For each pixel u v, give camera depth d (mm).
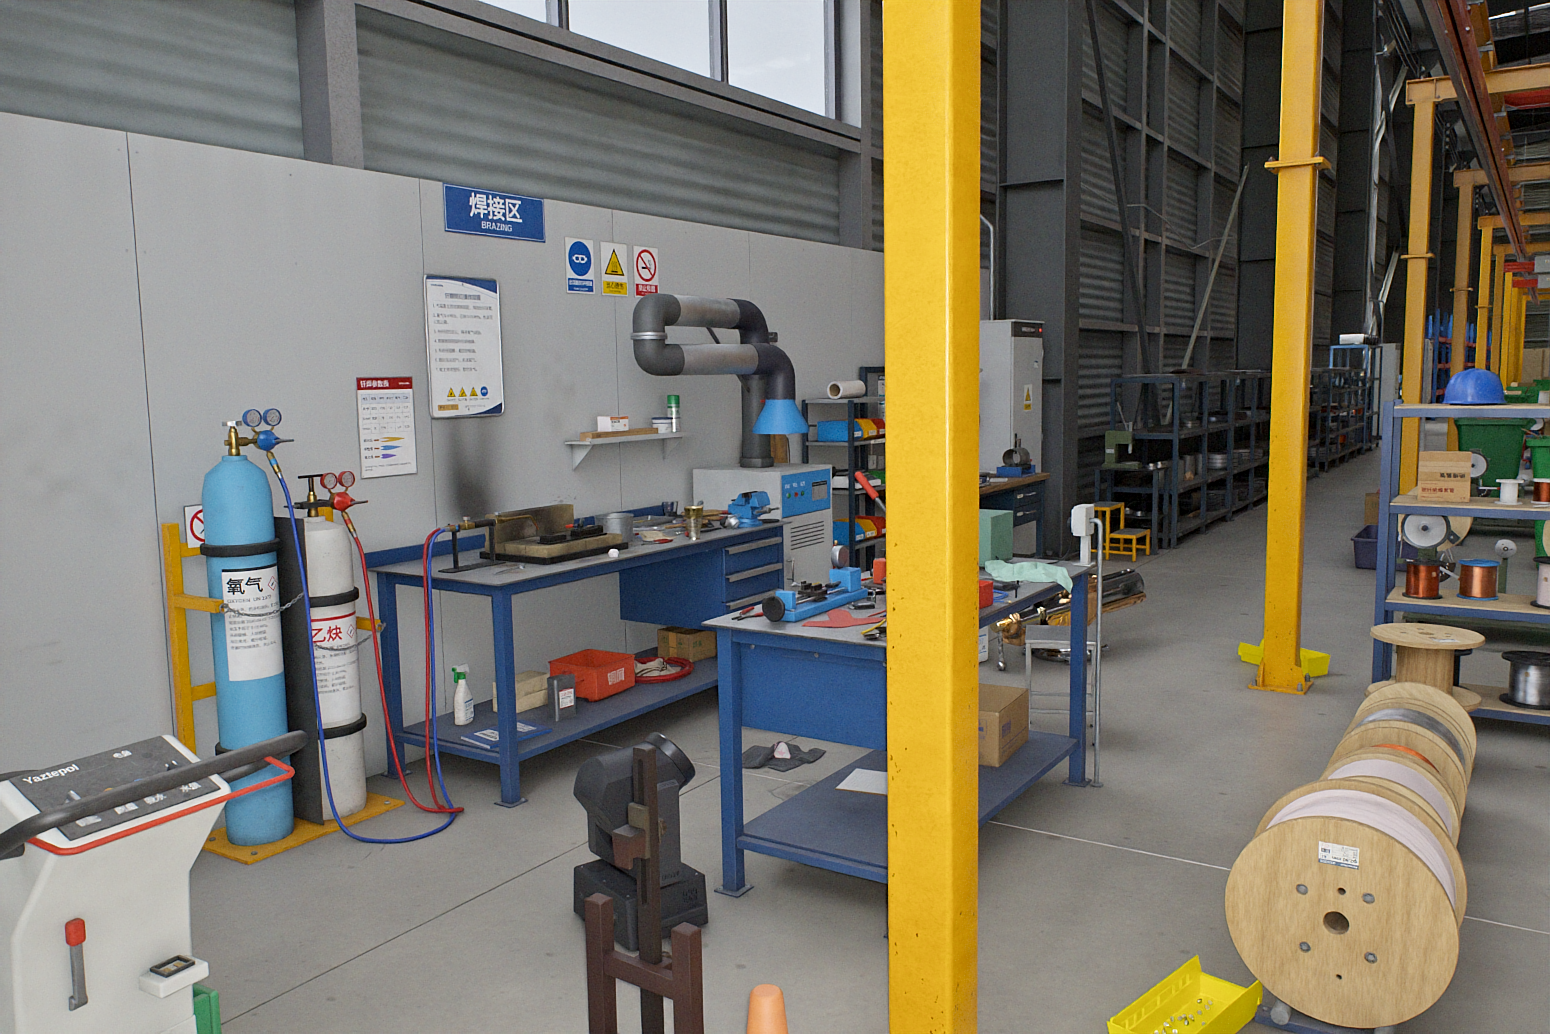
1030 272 10027
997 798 3958
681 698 5349
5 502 3635
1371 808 2908
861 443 7383
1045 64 9770
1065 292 9727
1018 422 9355
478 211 5158
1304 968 2847
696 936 2417
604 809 3314
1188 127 15544
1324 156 24516
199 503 4159
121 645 3955
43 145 3675
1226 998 2997
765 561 5854
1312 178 5582
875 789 4049
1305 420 5748
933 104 2294
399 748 4822
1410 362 10729
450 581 4532
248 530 3988
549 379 5580
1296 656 5867
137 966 2026
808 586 3751
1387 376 24653
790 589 6328
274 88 4546
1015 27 9871
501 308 5304
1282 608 5847
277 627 4106
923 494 2395
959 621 2428
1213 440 14045
